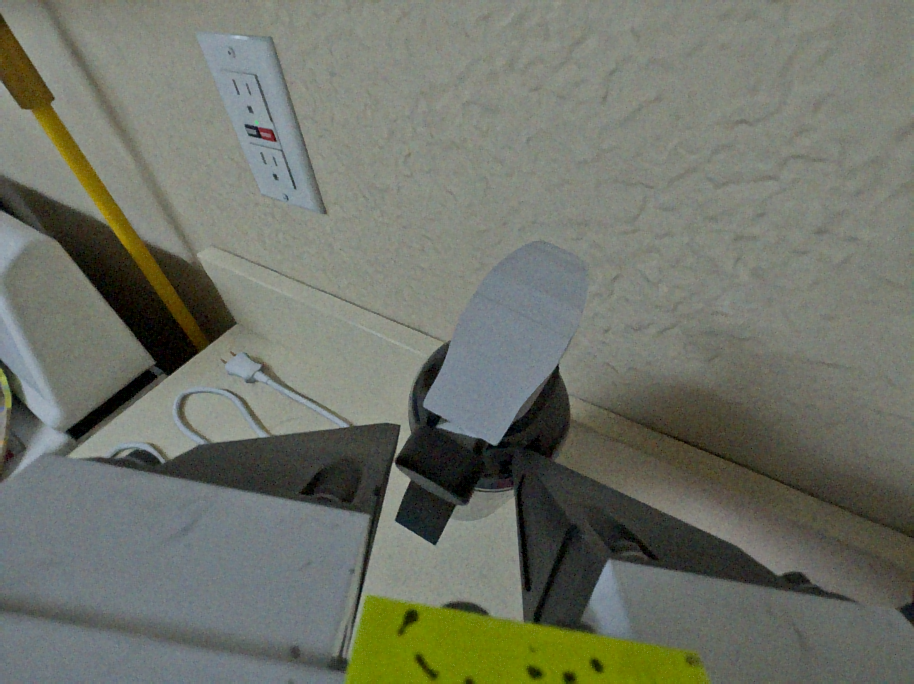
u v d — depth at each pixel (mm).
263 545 53
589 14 171
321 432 101
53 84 463
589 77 185
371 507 66
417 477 100
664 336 247
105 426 468
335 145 292
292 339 488
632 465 299
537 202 237
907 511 232
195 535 52
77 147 428
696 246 205
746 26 149
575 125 200
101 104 433
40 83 387
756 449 262
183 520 54
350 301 411
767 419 244
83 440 480
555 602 79
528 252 133
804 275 188
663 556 70
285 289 429
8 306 390
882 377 196
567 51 183
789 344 210
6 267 380
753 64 154
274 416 457
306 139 304
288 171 325
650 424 298
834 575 260
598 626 60
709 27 154
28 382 467
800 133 159
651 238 215
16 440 457
